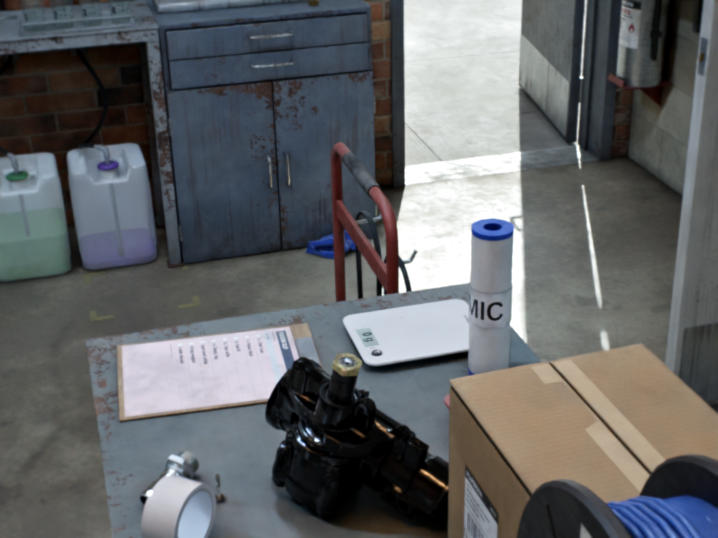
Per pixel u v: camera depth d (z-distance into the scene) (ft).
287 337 6.429
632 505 2.391
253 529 4.984
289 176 13.544
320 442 4.883
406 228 14.604
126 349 6.345
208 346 6.357
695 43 14.528
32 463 10.285
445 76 20.276
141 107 14.446
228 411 5.805
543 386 4.232
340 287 9.189
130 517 5.073
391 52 15.005
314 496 4.990
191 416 5.772
